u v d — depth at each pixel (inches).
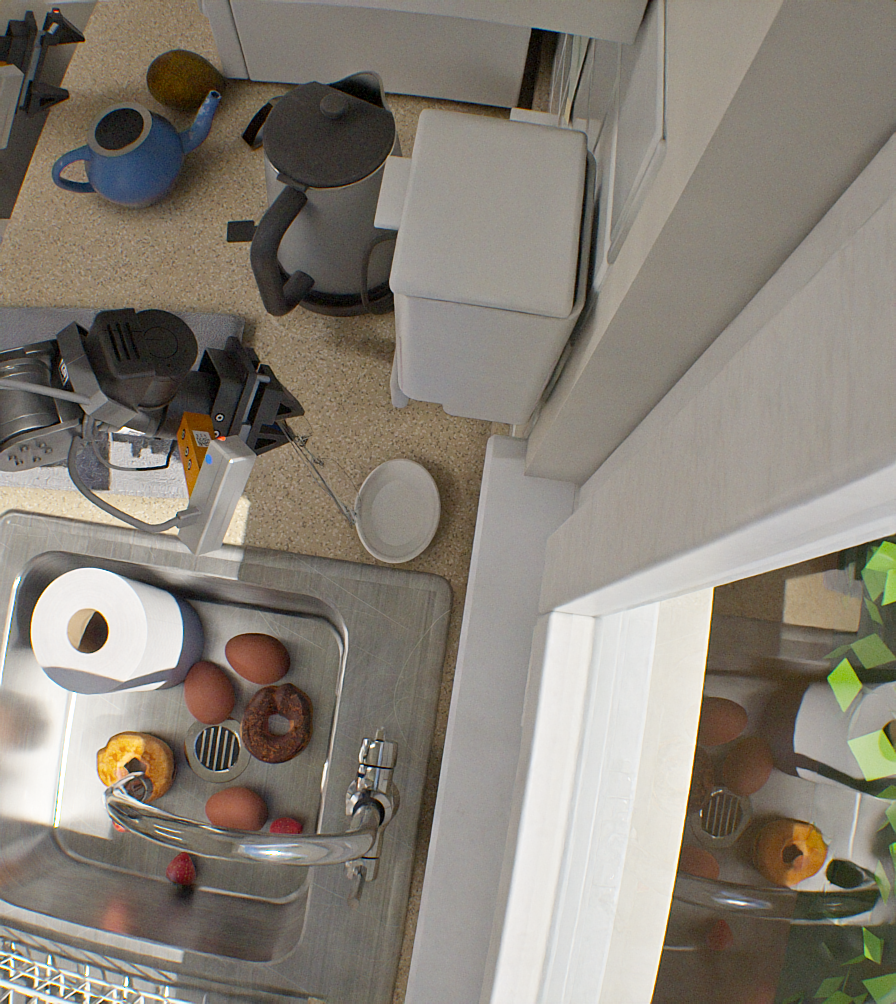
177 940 31.60
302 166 27.39
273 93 37.67
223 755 39.23
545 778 20.12
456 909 23.36
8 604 33.26
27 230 36.34
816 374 6.88
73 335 22.90
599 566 15.37
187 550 33.72
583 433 20.51
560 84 29.26
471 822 23.82
